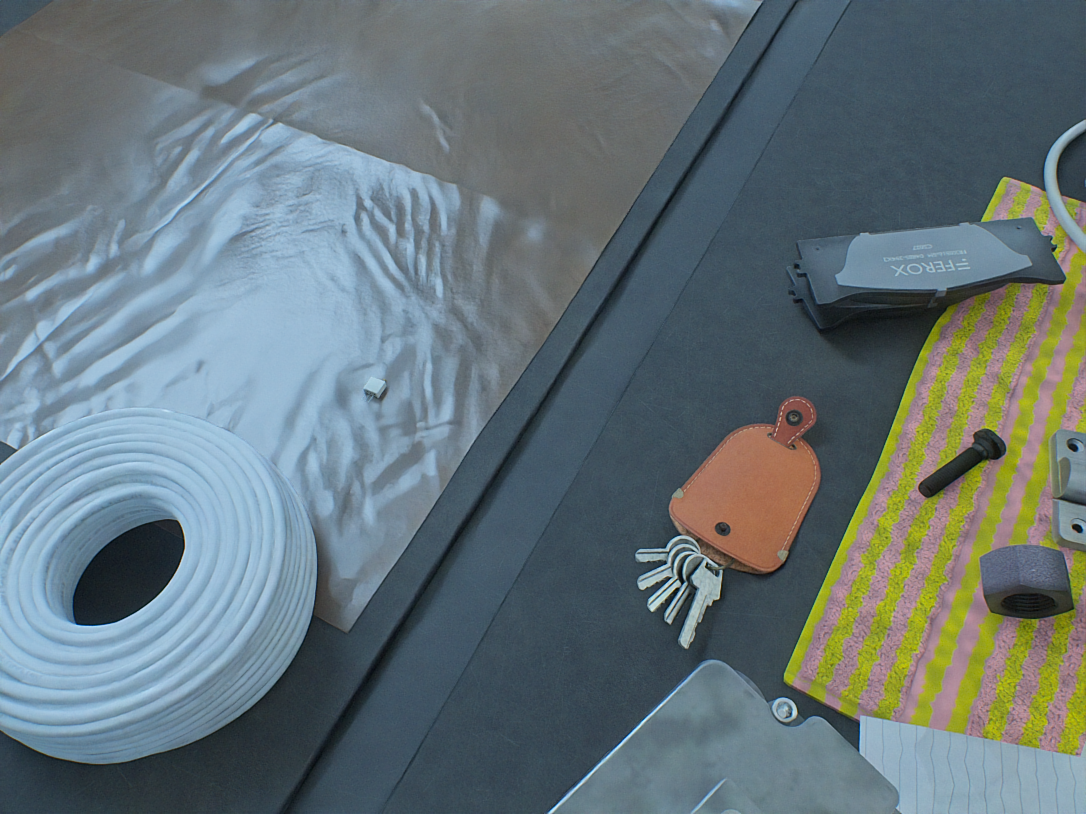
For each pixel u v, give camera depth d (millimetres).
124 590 470
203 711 403
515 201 620
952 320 546
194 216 624
